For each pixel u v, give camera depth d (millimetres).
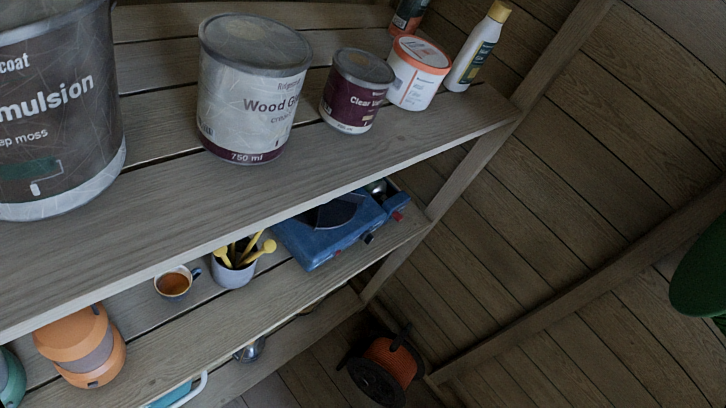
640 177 699
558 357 974
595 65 689
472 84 734
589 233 811
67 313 236
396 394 1113
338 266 807
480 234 1033
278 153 386
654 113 641
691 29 546
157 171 327
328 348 1340
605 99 698
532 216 902
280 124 349
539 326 934
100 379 482
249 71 285
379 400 1178
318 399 1209
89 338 413
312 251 722
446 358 1321
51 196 245
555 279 910
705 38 533
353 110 437
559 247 876
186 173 337
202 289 665
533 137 834
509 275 1008
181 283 630
